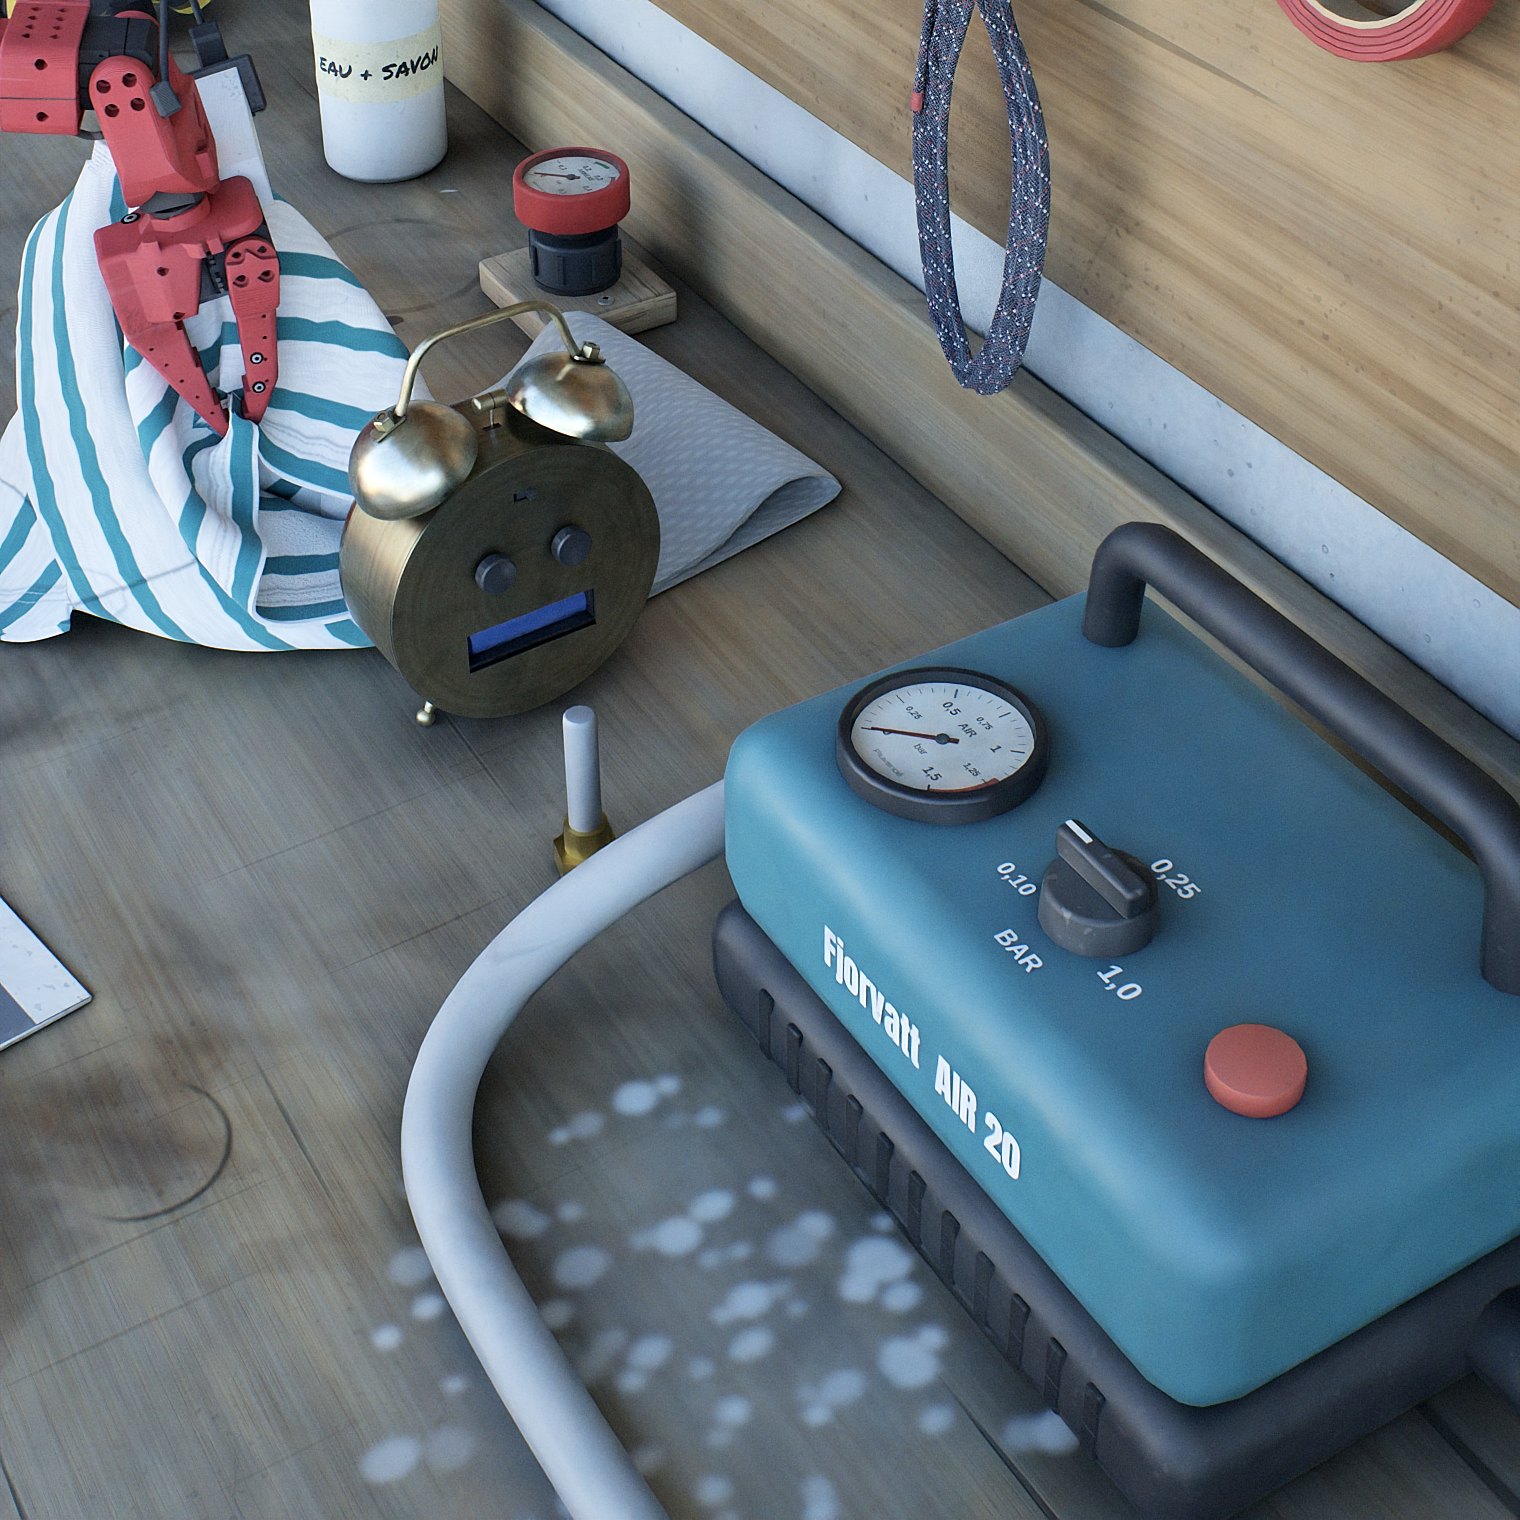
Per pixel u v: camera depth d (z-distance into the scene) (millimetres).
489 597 943
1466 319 783
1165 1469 640
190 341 1033
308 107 1476
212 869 913
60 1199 781
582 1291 745
